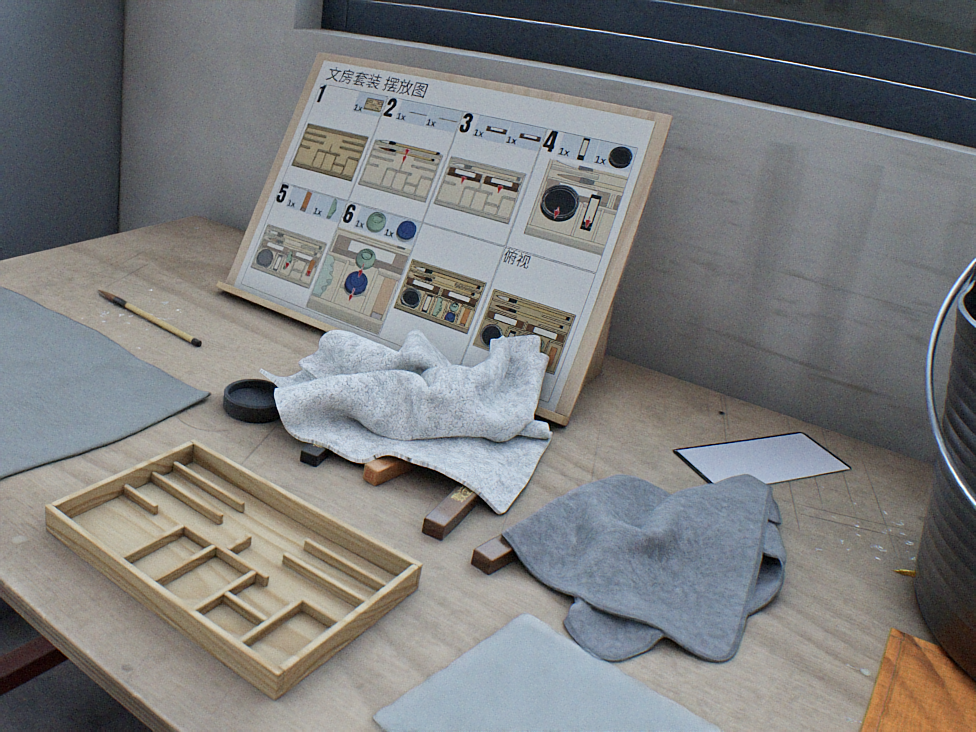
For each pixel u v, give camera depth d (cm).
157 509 65.1
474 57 105.7
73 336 94.8
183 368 89.8
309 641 53.1
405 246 97.0
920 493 69.1
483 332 88.8
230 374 89.1
